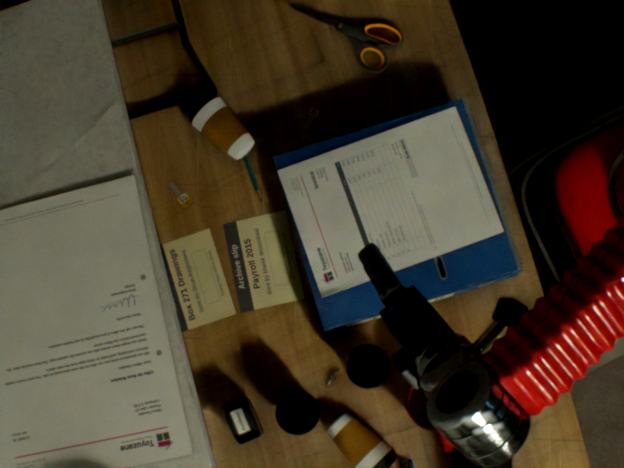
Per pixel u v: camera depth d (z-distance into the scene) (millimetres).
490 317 1578
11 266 1075
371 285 1541
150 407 1029
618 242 889
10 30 1124
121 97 1097
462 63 1649
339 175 1570
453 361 947
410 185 1551
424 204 1543
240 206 1667
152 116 1715
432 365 980
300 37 1697
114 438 1030
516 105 2384
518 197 1691
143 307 1046
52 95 1103
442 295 1522
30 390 1051
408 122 1571
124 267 1056
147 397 1031
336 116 1667
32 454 1040
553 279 1660
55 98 1102
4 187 1094
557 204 1548
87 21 1111
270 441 1600
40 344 1057
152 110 1704
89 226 1069
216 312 1645
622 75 2355
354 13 1690
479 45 2421
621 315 881
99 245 1064
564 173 1527
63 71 1105
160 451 1020
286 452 1594
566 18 2398
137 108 1721
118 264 1058
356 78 1672
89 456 1030
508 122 2381
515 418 892
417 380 1018
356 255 1546
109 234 1064
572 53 2382
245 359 1627
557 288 908
